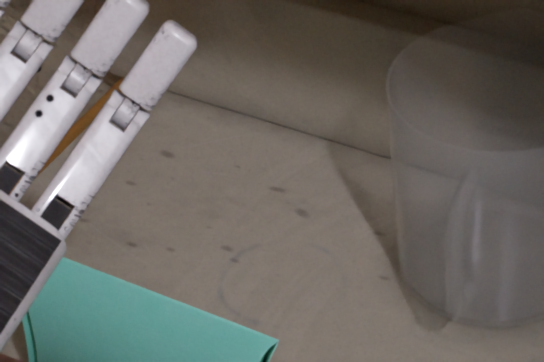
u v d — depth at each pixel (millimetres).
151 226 943
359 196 952
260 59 981
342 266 906
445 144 945
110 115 533
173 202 959
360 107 962
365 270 902
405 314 874
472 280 891
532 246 909
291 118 999
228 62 998
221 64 1002
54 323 791
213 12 978
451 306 876
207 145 999
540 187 927
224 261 916
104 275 760
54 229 517
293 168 976
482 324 864
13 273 500
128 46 1037
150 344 759
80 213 529
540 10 876
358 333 865
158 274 911
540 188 927
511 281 888
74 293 773
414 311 875
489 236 918
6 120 1189
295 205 949
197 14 986
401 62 923
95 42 529
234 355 733
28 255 504
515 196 942
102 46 529
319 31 942
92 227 946
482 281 890
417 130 949
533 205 936
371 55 932
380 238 922
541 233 917
